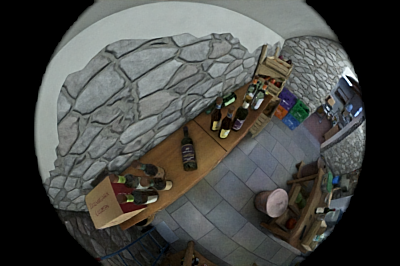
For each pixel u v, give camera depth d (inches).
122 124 13.97
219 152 23.65
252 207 43.53
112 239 13.04
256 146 64.89
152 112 17.59
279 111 74.24
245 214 41.69
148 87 13.59
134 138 18.04
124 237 19.34
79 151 8.48
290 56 43.22
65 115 4.68
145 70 11.28
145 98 14.52
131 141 17.84
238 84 35.42
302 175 41.84
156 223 39.08
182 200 48.21
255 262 17.95
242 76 33.06
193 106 25.74
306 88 46.93
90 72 5.51
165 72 13.84
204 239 34.52
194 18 8.90
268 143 65.61
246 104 18.62
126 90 11.13
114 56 6.77
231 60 22.28
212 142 25.09
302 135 67.58
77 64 3.42
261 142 66.35
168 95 17.69
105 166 15.12
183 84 18.33
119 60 7.62
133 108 13.94
